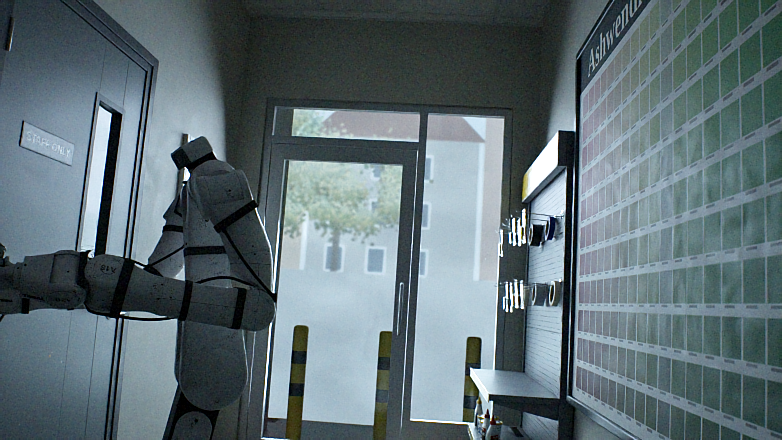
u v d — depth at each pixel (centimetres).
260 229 131.8
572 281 251.0
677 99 153.9
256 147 384.5
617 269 196.1
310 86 387.9
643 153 177.5
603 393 202.8
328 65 389.1
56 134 197.7
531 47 383.9
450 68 384.8
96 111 220.3
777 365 103.0
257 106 387.9
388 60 387.5
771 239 107.4
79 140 211.3
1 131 171.4
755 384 109.6
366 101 385.8
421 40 388.1
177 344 153.1
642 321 170.5
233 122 375.5
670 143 157.2
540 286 295.3
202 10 314.8
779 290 103.9
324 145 386.6
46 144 192.3
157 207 276.6
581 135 254.5
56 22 193.5
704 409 129.2
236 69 374.9
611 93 213.5
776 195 106.5
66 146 203.3
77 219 212.9
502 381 299.6
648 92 175.7
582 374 231.1
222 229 127.5
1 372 176.6
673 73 157.3
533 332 327.0
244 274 129.0
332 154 384.9
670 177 156.1
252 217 130.7
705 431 128.0
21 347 185.5
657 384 156.5
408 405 362.6
